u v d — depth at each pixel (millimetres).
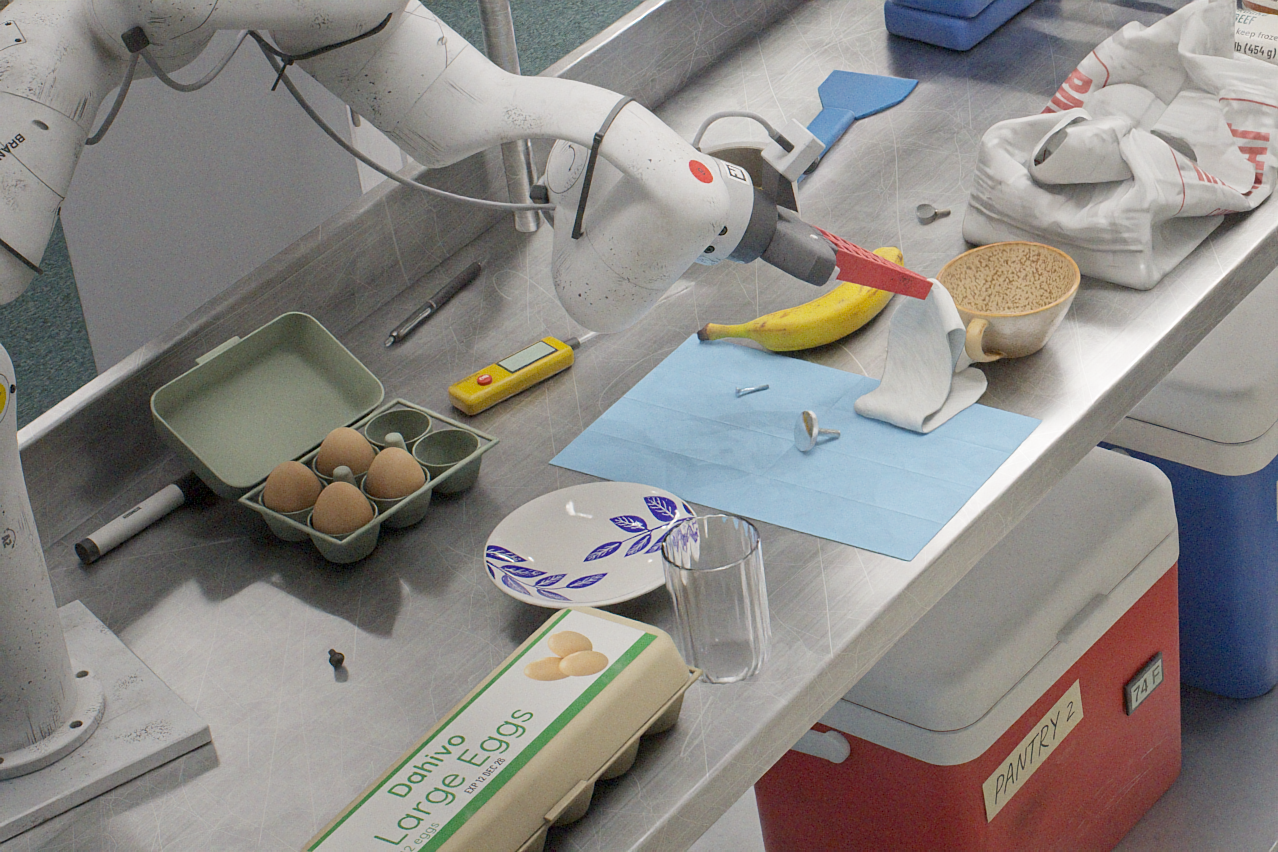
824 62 3174
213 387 2648
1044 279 2778
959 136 3049
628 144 2393
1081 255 2829
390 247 2838
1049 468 2646
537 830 2235
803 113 3095
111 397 2599
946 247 2891
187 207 3154
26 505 2296
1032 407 2685
